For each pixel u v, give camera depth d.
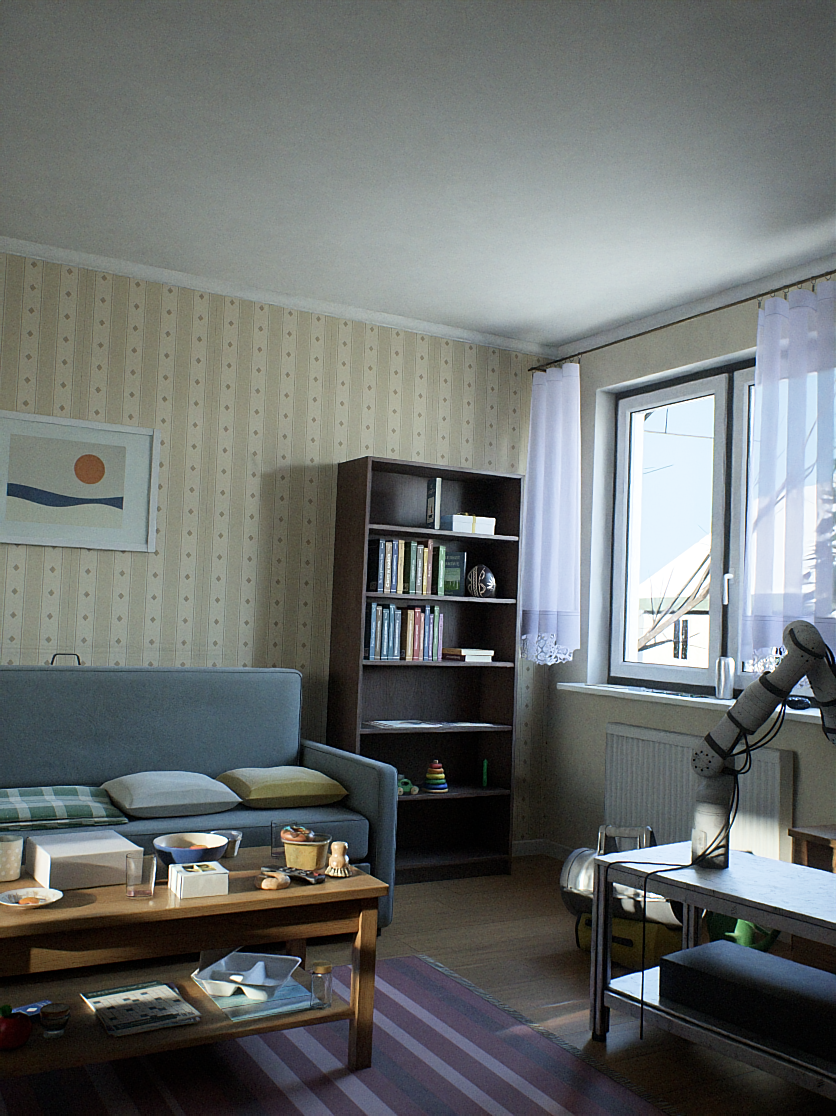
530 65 2.579
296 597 4.522
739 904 2.528
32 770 3.717
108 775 3.846
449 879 4.530
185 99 2.820
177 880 2.459
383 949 3.553
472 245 3.828
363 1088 2.494
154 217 3.679
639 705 4.586
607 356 4.927
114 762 3.857
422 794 4.479
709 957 2.805
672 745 4.251
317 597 4.570
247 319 4.448
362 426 4.702
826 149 2.967
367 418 4.716
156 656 4.217
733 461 4.328
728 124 2.841
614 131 2.905
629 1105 2.462
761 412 3.726
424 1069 2.611
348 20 2.416
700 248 3.771
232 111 2.876
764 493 3.679
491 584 4.677
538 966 3.441
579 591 4.712
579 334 4.948
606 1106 2.452
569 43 2.475
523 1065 2.658
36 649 3.992
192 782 3.540
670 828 4.233
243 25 2.454
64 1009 2.393
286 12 2.394
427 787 4.536
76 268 4.106
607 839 3.646
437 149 3.058
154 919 2.333
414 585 4.510
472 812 4.904
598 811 4.784
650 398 4.798
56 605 4.033
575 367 4.746
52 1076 2.497
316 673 4.558
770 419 3.685
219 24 2.454
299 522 4.539
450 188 3.330
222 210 3.589
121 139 3.077
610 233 3.659
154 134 3.035
